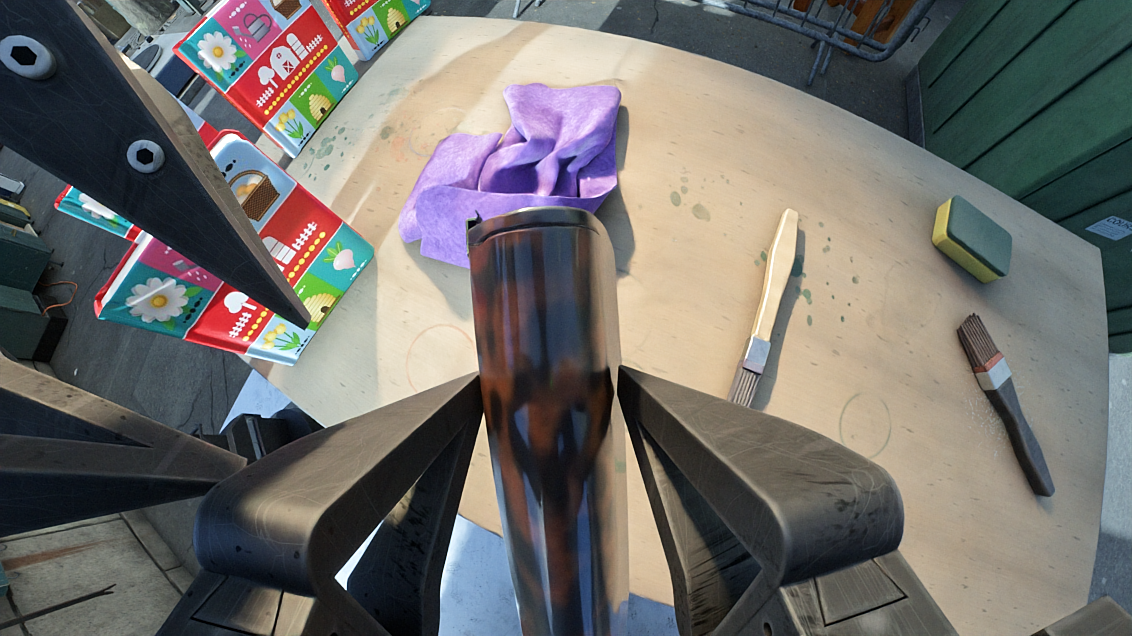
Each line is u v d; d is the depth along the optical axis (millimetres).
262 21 292
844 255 325
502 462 92
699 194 355
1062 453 241
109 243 1568
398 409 71
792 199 346
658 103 390
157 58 583
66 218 1768
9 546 620
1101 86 415
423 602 58
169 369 1249
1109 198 471
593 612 88
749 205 348
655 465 82
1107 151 415
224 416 1158
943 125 953
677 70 403
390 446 55
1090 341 263
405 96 436
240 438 353
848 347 303
